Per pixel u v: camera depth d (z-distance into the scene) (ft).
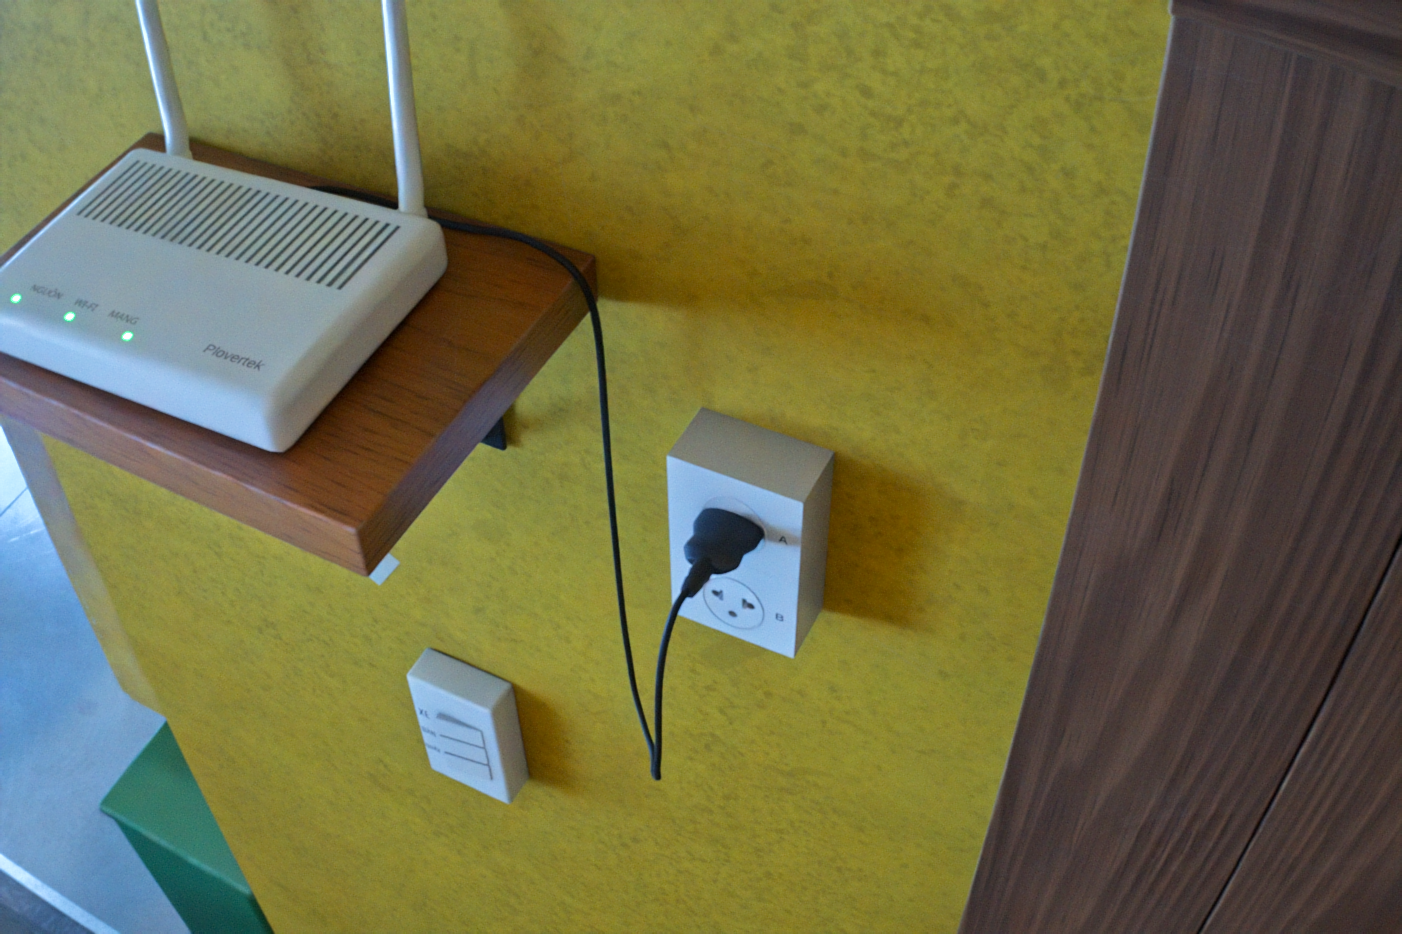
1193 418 1.844
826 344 2.279
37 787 8.301
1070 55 1.755
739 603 2.604
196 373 2.026
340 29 2.292
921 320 2.160
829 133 2.011
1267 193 1.580
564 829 3.827
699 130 2.112
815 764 3.072
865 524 2.510
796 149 2.056
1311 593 1.936
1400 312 1.589
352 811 4.454
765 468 2.405
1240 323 1.715
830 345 2.277
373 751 4.067
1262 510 1.886
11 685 8.819
